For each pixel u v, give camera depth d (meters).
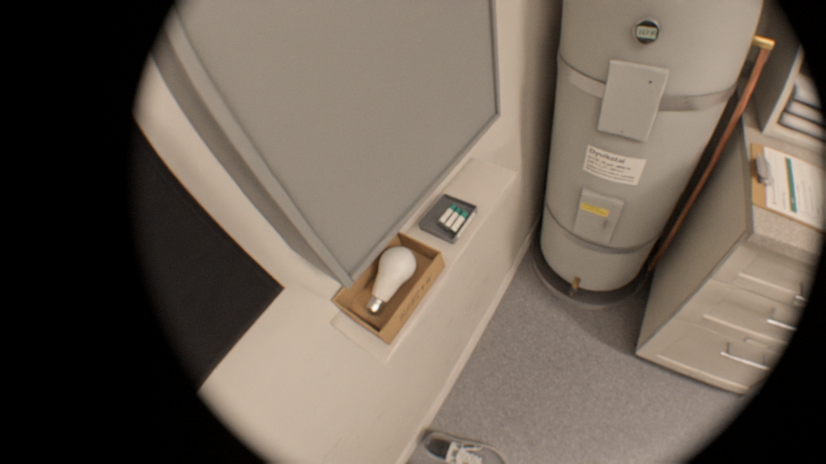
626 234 0.969
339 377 0.522
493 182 0.650
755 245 0.534
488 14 0.416
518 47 0.767
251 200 0.294
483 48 0.433
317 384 0.473
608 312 1.286
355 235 0.321
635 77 0.615
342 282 0.315
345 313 0.456
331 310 0.459
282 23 0.193
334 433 0.553
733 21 0.503
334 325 0.457
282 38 0.196
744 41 0.548
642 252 1.080
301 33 0.207
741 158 0.670
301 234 0.254
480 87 0.460
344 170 0.283
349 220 0.307
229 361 0.319
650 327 1.003
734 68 0.592
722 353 0.737
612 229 0.926
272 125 0.210
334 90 0.247
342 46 0.240
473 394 1.112
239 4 0.165
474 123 0.477
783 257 0.511
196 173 0.248
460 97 0.419
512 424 1.027
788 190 0.547
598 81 0.687
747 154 0.640
